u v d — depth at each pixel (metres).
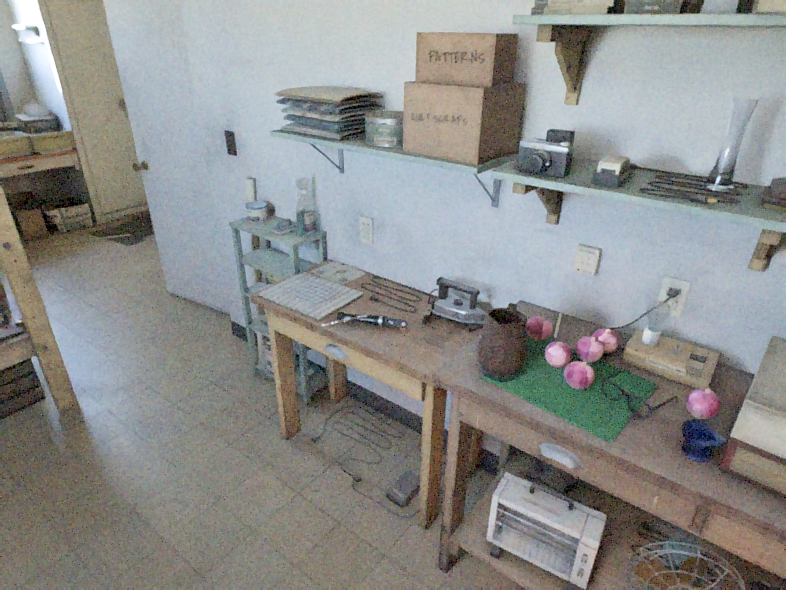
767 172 1.251
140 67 2.872
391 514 2.018
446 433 2.314
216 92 2.430
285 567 1.815
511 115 1.499
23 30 4.263
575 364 1.326
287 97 1.793
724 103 1.254
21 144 4.306
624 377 1.401
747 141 1.253
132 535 1.921
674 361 1.376
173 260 3.461
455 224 1.871
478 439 2.140
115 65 4.644
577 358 1.479
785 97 1.180
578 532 1.457
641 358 1.431
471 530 1.729
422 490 1.873
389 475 2.195
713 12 0.978
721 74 1.236
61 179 5.069
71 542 1.891
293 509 2.034
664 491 1.133
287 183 2.357
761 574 1.599
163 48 2.723
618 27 1.331
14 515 1.992
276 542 1.902
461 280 1.948
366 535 1.933
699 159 1.329
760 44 1.172
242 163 2.507
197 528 1.951
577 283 1.663
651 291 1.528
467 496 2.101
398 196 1.986
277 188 2.414
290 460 2.264
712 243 1.382
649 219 1.457
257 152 2.407
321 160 2.169
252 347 2.707
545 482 1.916
